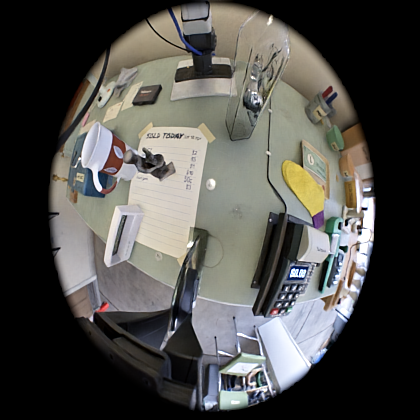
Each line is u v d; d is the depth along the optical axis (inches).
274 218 8.88
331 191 9.02
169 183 9.26
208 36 4.10
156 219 9.23
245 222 9.15
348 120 5.81
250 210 9.16
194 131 9.31
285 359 16.78
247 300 9.01
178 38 7.09
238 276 9.08
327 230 8.46
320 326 36.31
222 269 9.11
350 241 9.51
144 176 9.31
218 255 9.13
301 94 9.64
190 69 8.73
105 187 9.10
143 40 5.96
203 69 7.99
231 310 38.34
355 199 6.75
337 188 9.00
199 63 7.25
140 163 5.79
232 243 9.13
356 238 9.43
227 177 9.22
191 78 8.88
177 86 9.10
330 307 9.33
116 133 9.51
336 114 7.25
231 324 38.18
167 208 9.23
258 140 9.24
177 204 9.23
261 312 6.44
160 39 6.70
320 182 8.92
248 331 37.93
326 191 8.85
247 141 9.25
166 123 9.39
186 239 9.17
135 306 38.82
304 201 8.81
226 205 9.19
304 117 9.23
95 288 38.75
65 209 19.04
